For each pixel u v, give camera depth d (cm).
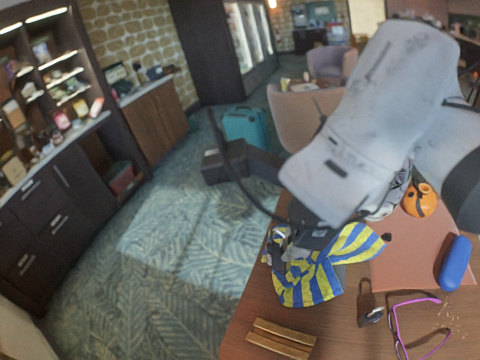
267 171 20.3
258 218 159.1
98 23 188.2
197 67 349.7
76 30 130.4
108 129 200.9
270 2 586.1
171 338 98.7
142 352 92.0
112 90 189.1
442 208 46.1
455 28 315.3
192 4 274.7
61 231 141.7
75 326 105.5
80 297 126.2
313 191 15.2
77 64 156.3
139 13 239.3
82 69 158.4
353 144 16.4
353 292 38.9
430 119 13.5
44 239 126.2
